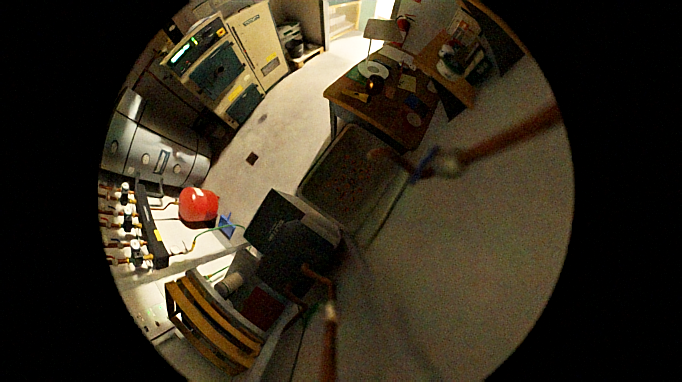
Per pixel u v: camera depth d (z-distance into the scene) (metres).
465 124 0.273
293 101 1.603
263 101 1.610
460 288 0.101
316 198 0.857
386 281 0.250
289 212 0.706
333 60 1.703
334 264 0.728
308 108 1.588
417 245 0.241
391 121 0.632
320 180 0.841
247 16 0.475
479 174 0.167
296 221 0.587
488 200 0.128
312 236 0.540
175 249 0.546
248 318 0.479
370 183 0.869
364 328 0.187
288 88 1.631
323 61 1.700
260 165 1.508
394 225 0.400
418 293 0.157
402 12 0.594
